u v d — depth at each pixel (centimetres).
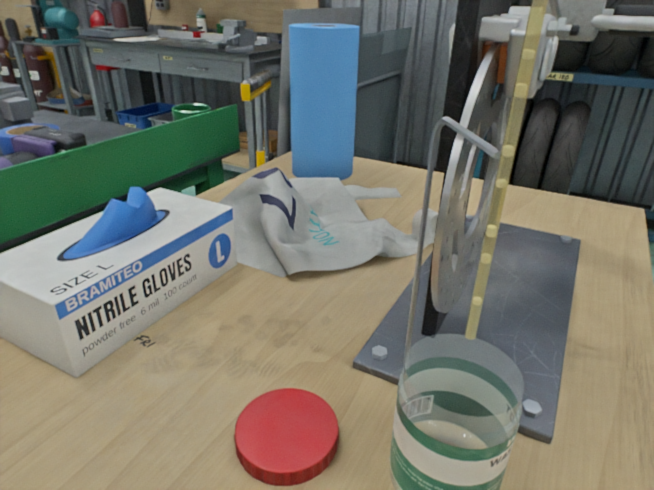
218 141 101.5
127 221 50.9
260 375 44.7
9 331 47.0
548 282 58.3
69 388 42.9
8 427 39.0
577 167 285.7
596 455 37.7
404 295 55.2
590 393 43.5
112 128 121.6
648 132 261.6
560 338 48.8
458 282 44.8
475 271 60.3
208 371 45.1
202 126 96.1
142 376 44.4
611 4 196.7
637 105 259.9
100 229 48.8
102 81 457.6
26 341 45.9
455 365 35.7
